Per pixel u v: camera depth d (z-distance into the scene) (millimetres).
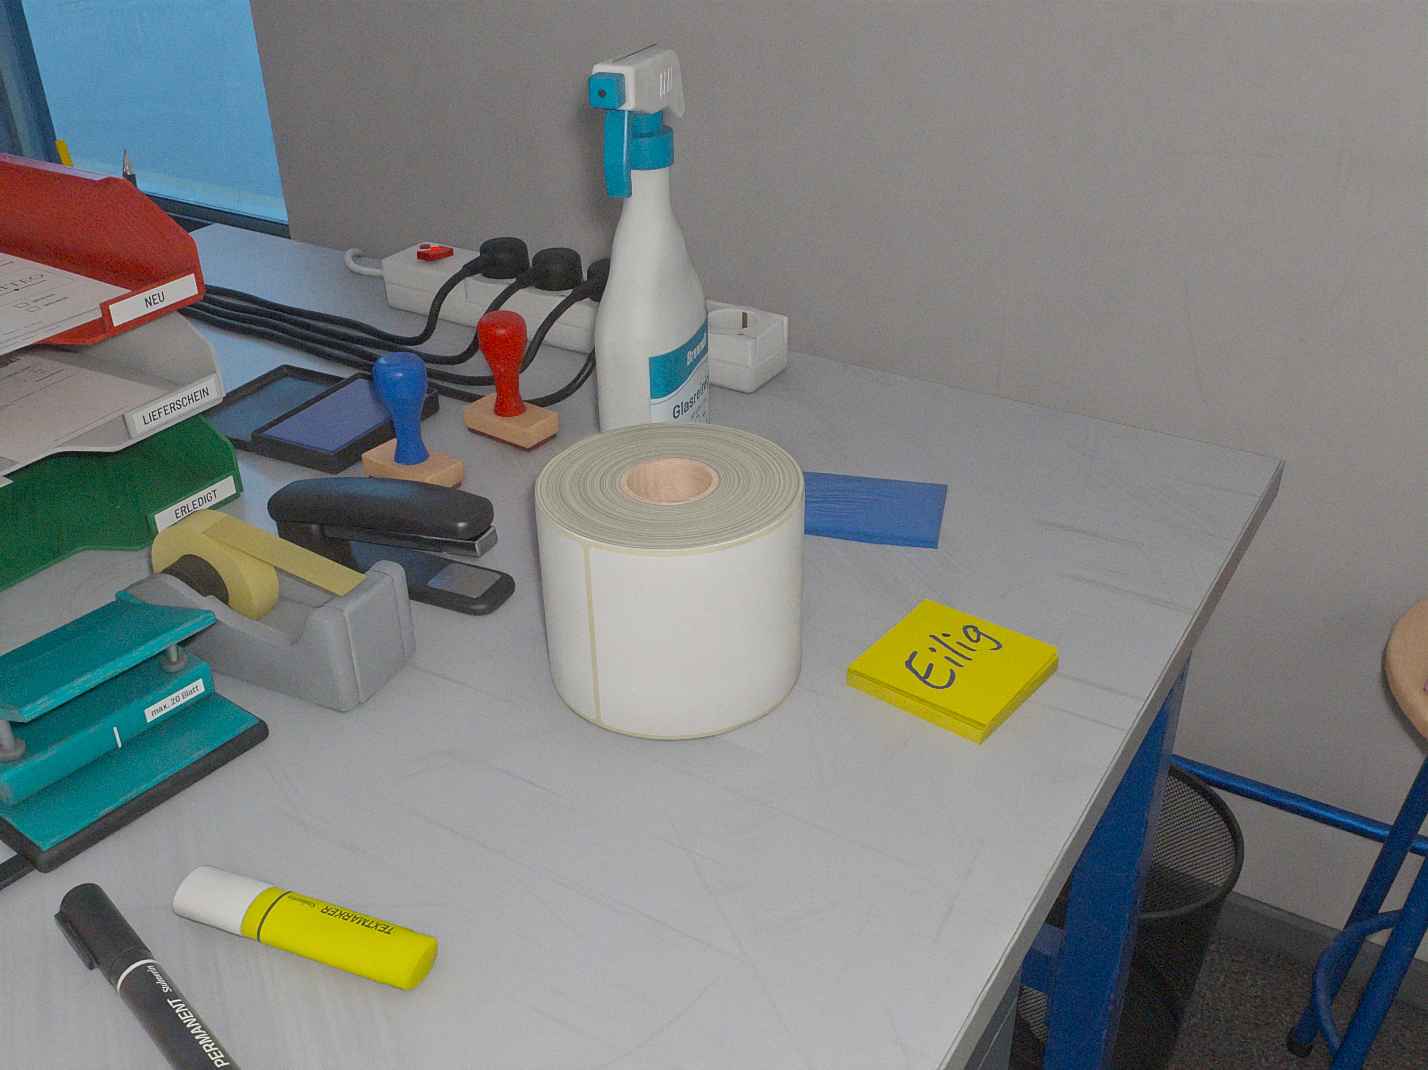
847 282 1538
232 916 540
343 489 756
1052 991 1052
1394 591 1364
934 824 597
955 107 1383
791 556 636
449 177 1783
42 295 797
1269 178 1255
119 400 827
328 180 1904
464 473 885
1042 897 564
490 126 1710
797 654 677
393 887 570
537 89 1647
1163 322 1367
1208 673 1515
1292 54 1200
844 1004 514
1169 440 909
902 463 887
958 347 1501
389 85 1768
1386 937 1544
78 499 856
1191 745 1568
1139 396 1415
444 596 746
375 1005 517
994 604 745
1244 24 1210
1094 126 1318
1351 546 1367
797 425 937
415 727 661
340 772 633
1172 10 1236
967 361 1502
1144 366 1398
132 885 573
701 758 638
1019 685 662
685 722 643
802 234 1542
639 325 787
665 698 636
